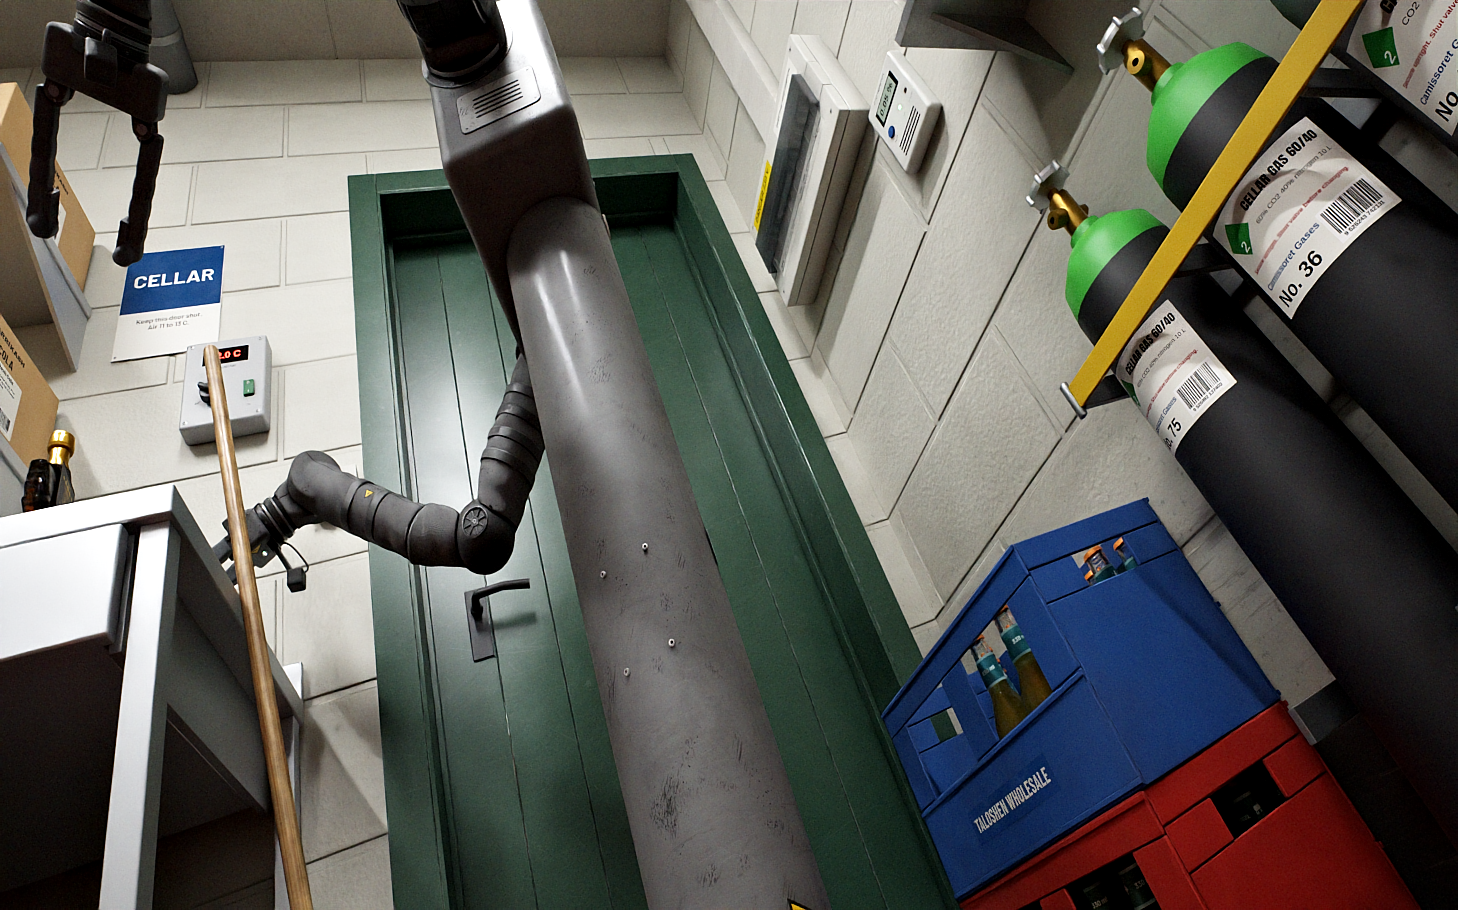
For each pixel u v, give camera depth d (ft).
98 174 5.423
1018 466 3.943
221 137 5.953
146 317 4.790
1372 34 1.850
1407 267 1.860
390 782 3.549
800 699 4.796
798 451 5.367
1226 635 2.838
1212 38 2.657
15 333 4.513
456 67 2.840
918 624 4.827
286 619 3.926
